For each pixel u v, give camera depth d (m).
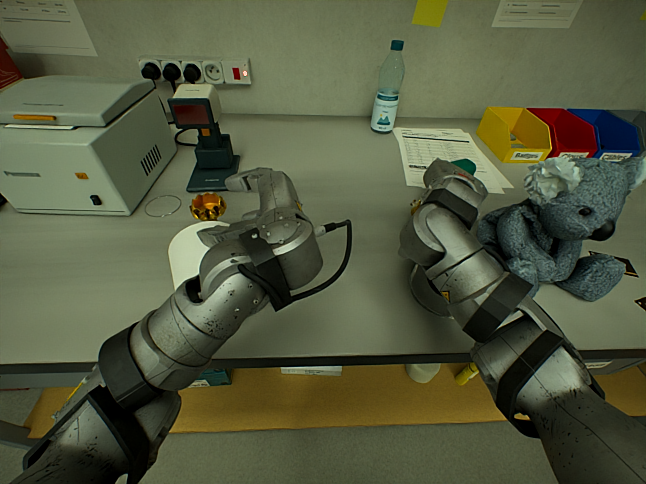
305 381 0.987
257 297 0.219
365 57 0.776
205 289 0.208
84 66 0.766
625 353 0.381
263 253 0.211
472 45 0.765
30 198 0.484
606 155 0.706
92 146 0.423
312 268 0.233
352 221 0.533
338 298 0.413
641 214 0.581
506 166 0.697
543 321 0.228
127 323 0.375
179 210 0.538
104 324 0.372
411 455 1.011
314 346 0.362
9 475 0.935
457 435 1.058
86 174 0.451
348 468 0.979
